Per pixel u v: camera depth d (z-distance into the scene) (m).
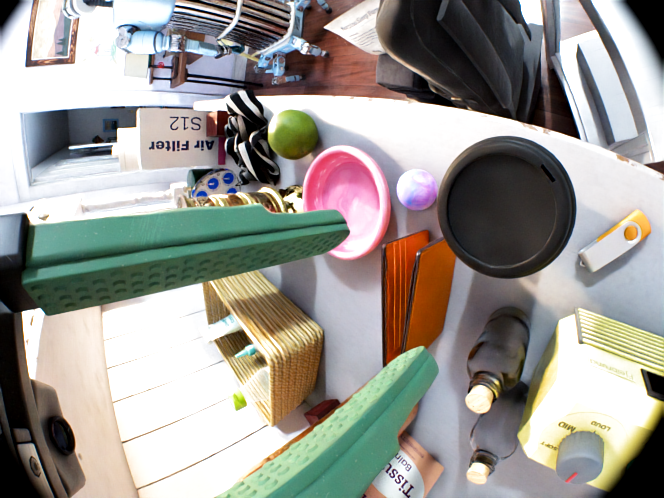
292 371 0.337
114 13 0.672
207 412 0.407
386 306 0.179
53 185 1.406
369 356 0.312
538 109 0.682
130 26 0.797
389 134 0.235
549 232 0.076
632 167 0.092
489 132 0.166
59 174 1.504
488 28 0.294
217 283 0.425
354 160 0.261
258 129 0.388
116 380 0.401
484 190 0.094
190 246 0.053
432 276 0.175
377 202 0.252
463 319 0.209
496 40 0.317
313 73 1.502
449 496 0.233
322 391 0.419
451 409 0.227
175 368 0.477
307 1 1.124
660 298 0.082
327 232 0.085
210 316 0.529
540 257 0.079
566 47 0.458
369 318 0.301
